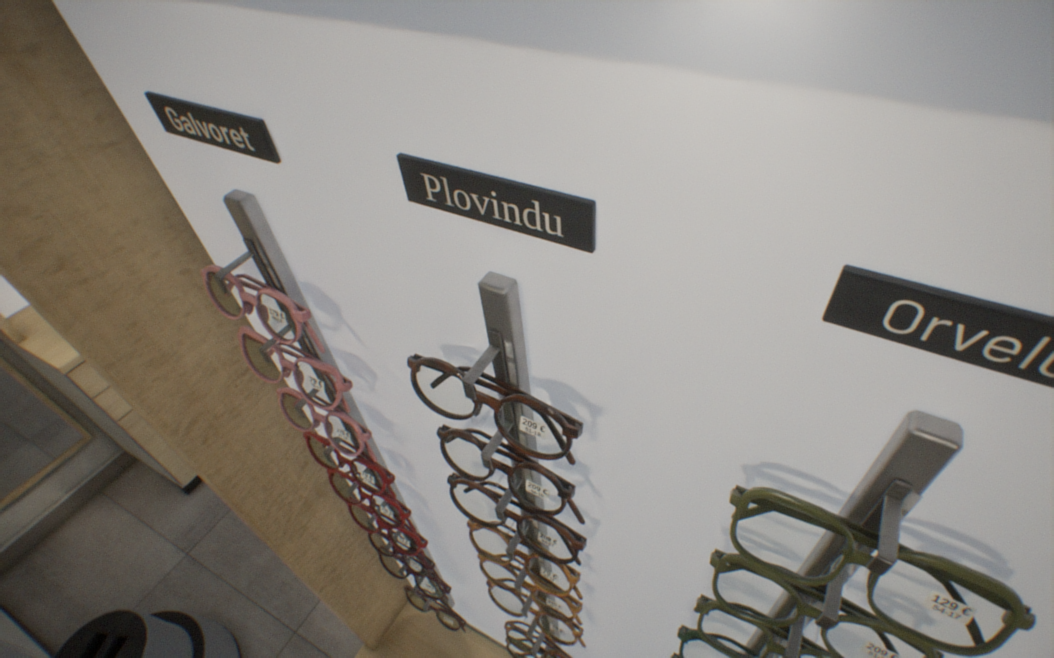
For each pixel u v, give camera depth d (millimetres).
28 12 367
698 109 210
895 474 260
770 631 394
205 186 442
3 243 392
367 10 254
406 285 393
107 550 2148
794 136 200
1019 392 222
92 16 363
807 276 234
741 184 222
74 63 396
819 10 171
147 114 412
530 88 240
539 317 343
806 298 242
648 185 243
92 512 2266
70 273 433
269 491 700
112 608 1994
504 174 280
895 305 217
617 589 584
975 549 291
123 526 2216
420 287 386
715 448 343
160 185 472
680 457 368
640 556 501
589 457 427
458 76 254
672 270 268
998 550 284
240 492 657
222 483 630
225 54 323
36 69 379
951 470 265
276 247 439
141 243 473
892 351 238
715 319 275
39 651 1795
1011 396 225
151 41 350
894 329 224
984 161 176
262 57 309
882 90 177
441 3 233
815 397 276
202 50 331
